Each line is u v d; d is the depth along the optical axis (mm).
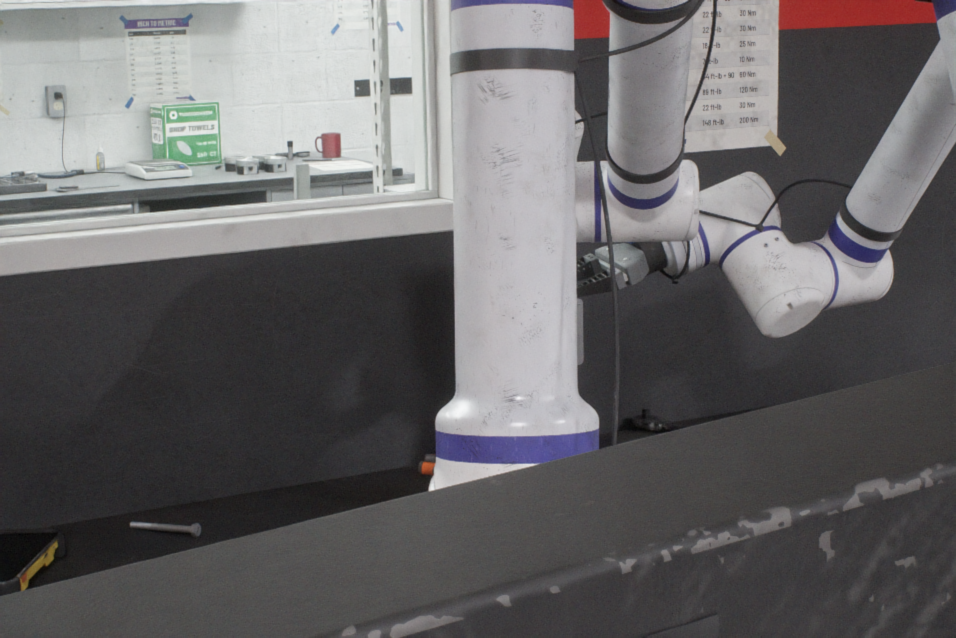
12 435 2491
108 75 6990
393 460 2786
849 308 3180
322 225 2660
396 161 7643
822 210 3116
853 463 342
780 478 337
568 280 1722
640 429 2962
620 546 308
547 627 298
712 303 3034
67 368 2514
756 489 332
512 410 1690
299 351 2681
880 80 3133
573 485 342
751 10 2977
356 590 298
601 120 2872
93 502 2563
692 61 2937
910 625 338
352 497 2618
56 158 6942
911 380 394
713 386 3062
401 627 285
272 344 2658
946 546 339
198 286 2588
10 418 2486
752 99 3005
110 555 2382
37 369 2493
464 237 1718
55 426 2519
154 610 296
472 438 1692
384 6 3315
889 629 336
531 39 1689
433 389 2800
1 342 2463
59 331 2500
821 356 3166
